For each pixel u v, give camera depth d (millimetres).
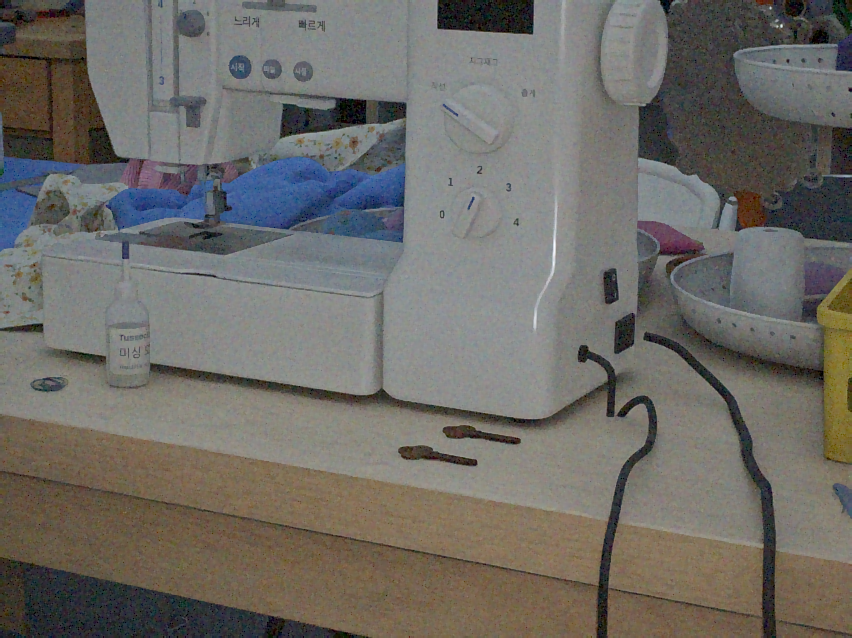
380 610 1180
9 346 1425
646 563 1063
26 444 1251
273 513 1172
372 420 1250
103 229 1740
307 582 1201
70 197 1719
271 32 1323
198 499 1196
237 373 1323
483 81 1232
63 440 1236
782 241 1425
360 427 1234
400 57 1281
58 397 1291
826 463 1175
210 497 1191
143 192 1714
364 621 1187
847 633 1018
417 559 1160
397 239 1541
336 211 1759
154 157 1381
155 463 1206
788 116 1397
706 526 1057
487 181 1244
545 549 1091
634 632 1103
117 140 1393
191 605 2900
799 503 1099
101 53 1384
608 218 1285
